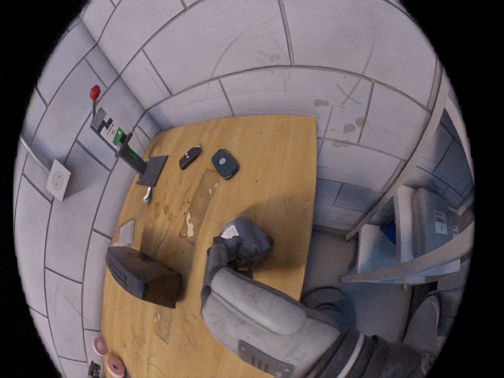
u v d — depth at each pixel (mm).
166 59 279
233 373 174
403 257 260
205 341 209
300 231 232
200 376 181
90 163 302
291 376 58
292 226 239
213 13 169
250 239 200
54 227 165
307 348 55
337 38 147
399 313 520
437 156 133
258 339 69
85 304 256
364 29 93
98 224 358
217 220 288
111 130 266
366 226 668
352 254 886
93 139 293
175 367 197
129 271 178
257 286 82
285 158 289
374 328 598
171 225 324
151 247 324
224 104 405
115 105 341
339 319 662
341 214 731
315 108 320
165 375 191
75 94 157
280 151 299
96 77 214
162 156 434
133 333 251
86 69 154
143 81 346
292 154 287
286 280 212
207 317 92
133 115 432
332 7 94
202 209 310
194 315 233
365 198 527
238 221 212
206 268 123
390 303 605
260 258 212
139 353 225
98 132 251
